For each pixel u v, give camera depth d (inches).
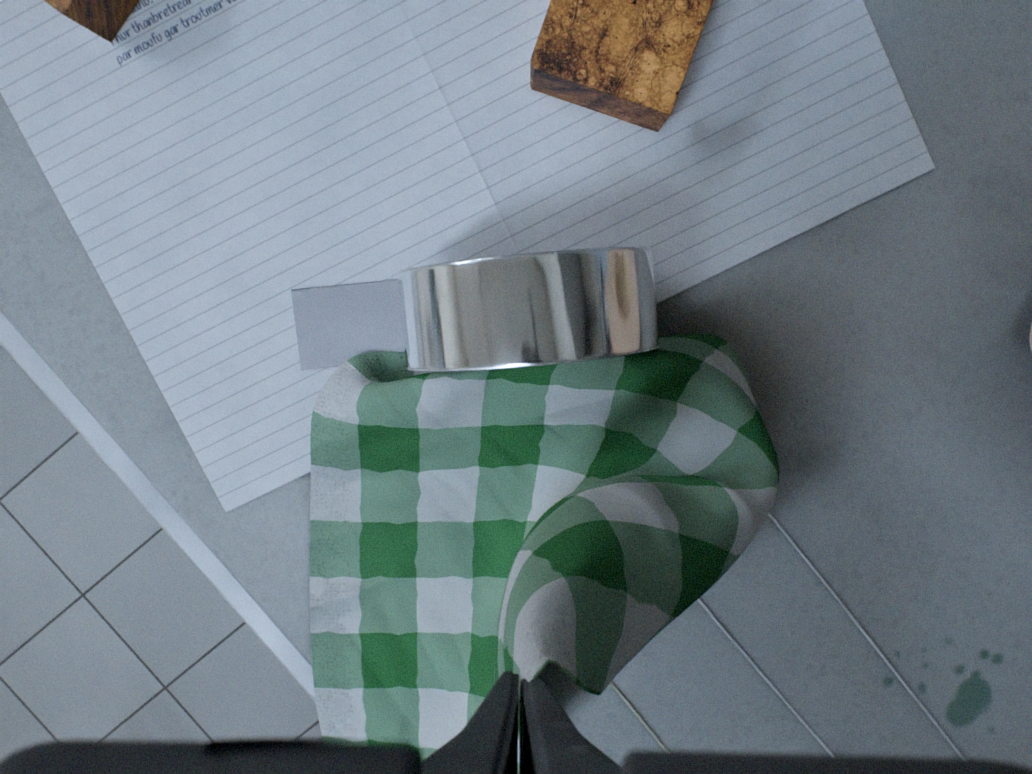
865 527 11.89
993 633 11.98
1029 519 11.78
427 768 3.55
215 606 49.78
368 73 11.47
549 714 4.44
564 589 6.35
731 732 12.32
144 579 49.78
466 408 10.97
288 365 11.97
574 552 6.94
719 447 9.77
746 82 11.26
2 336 13.34
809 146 11.32
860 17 11.11
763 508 8.97
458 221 11.64
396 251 11.72
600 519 7.70
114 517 49.43
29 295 12.04
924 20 11.11
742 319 11.64
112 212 11.83
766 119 11.31
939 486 11.78
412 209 11.65
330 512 12.13
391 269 11.75
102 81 11.63
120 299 11.97
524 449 11.68
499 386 10.73
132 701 50.68
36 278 12.01
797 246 11.50
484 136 11.49
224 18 11.47
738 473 9.32
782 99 11.27
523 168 11.52
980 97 11.18
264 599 12.40
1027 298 11.45
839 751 12.28
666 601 7.55
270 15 11.44
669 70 10.18
